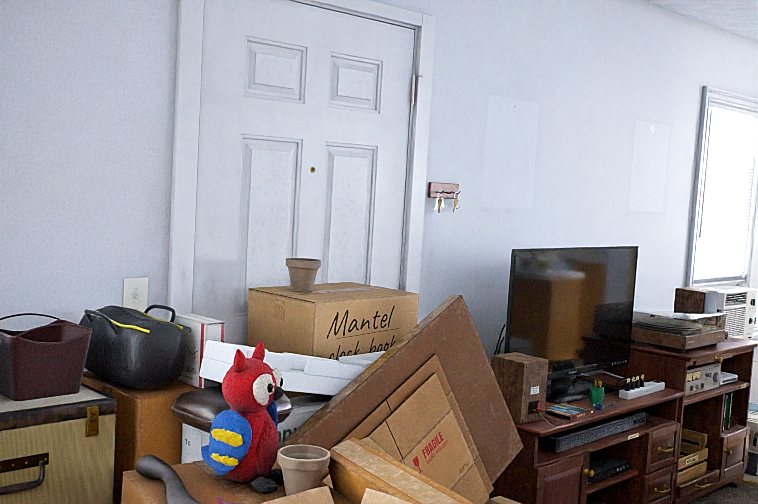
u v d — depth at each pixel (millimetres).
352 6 3033
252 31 2780
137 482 1965
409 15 3231
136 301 2581
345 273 3172
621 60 4320
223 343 2232
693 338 4092
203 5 2620
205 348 2252
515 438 2932
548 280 3642
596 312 3933
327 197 3086
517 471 3295
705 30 4901
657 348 4169
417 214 3371
